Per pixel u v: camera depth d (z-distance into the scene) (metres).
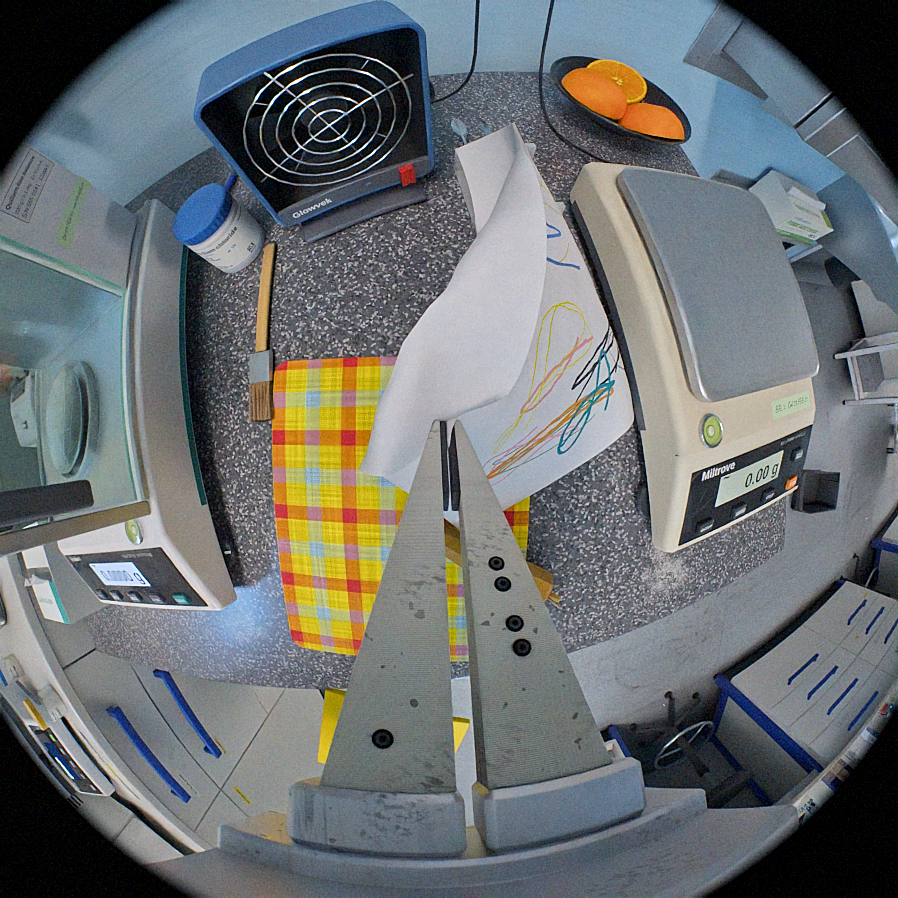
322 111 0.130
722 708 0.940
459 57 0.220
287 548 0.243
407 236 0.237
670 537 0.202
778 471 0.188
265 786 0.472
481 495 0.084
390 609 0.058
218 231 0.181
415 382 0.097
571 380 0.164
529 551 0.244
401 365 0.095
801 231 0.379
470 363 0.099
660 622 1.056
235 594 0.231
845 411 1.015
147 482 0.170
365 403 0.239
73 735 0.164
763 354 0.157
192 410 0.243
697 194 0.153
